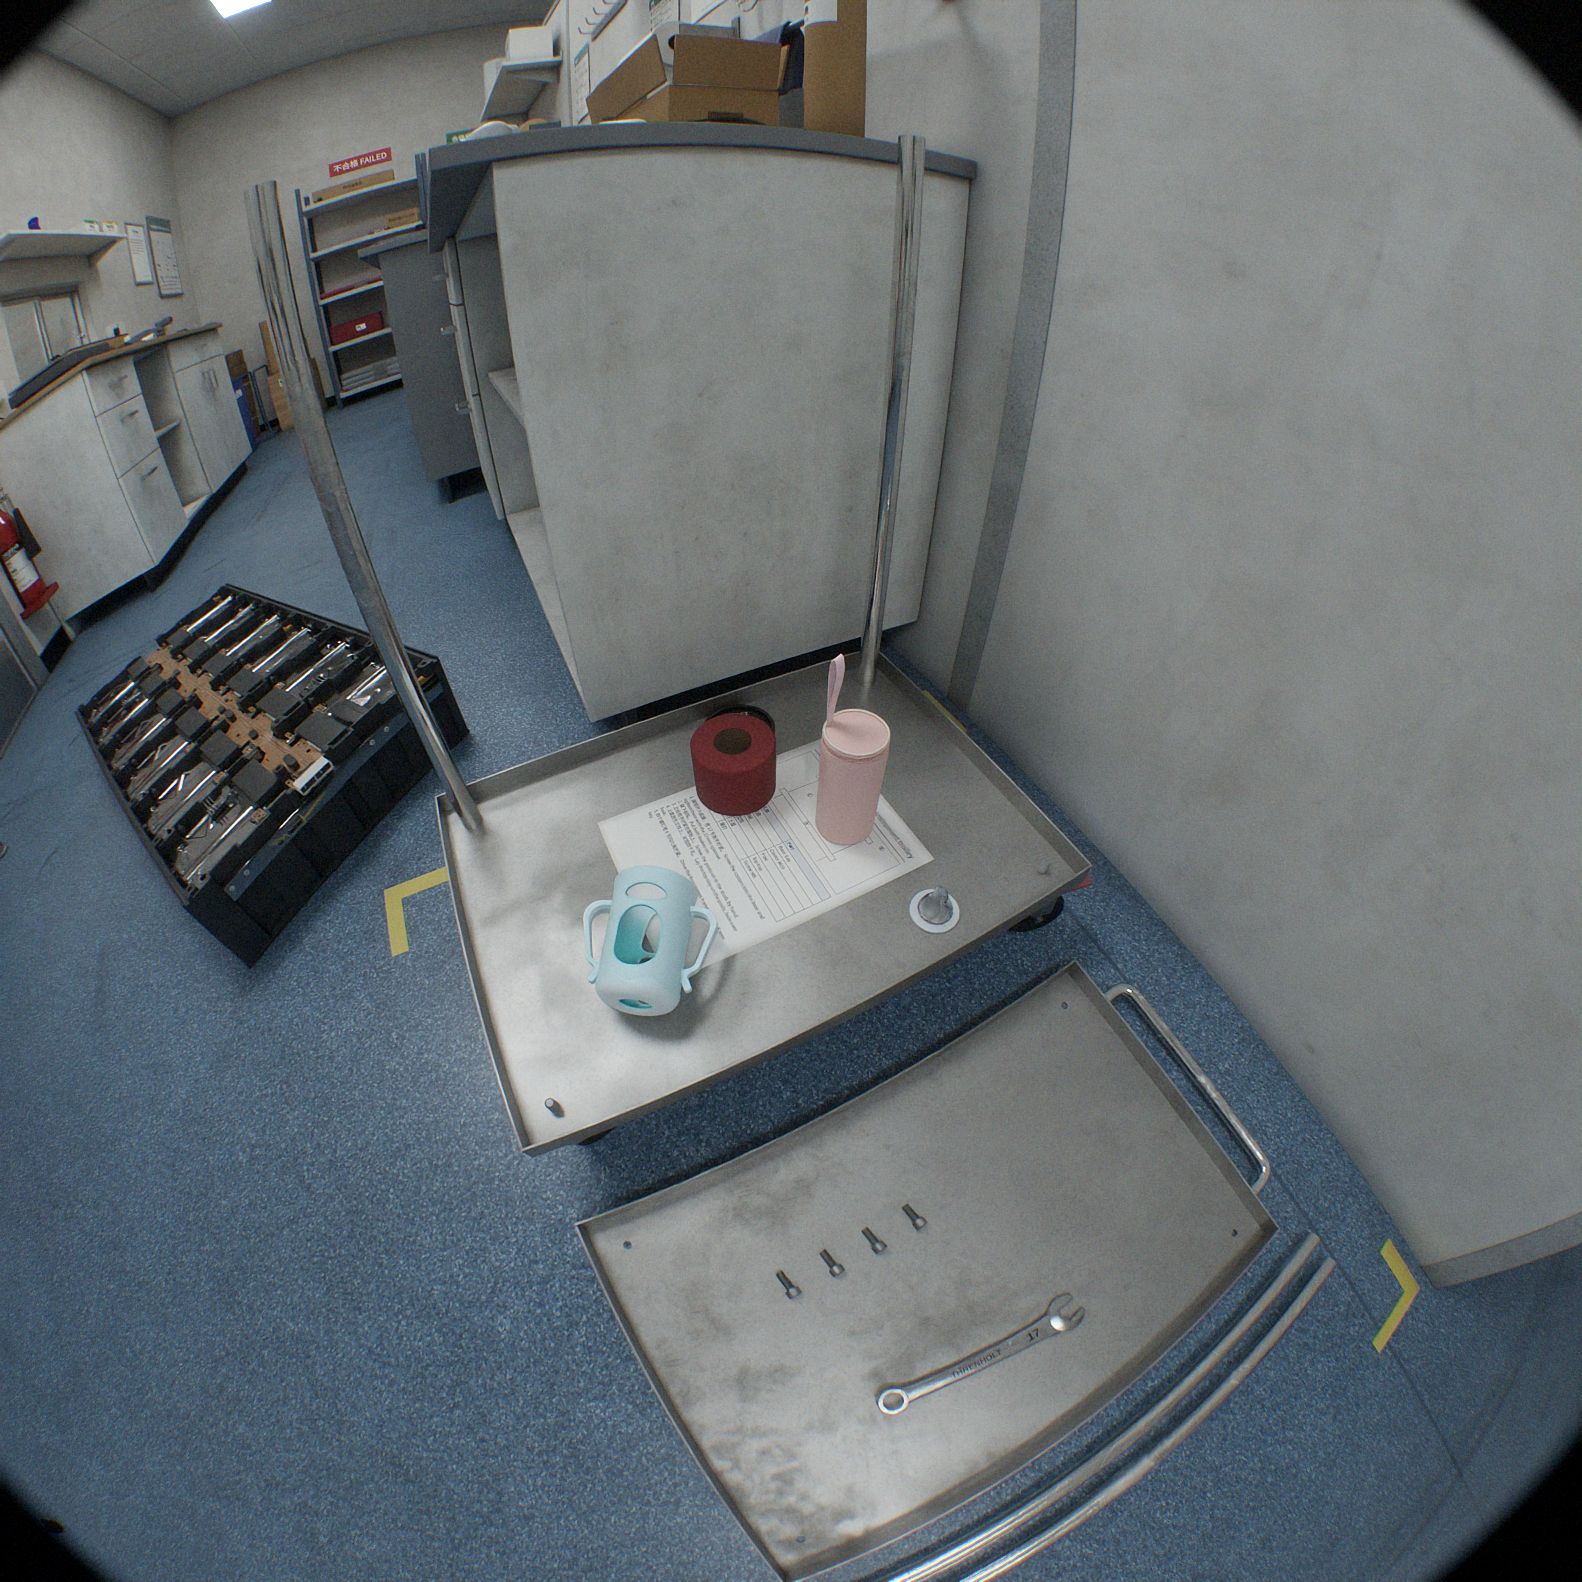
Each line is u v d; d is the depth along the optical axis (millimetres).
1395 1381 227
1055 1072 591
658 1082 487
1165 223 356
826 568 846
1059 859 641
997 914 598
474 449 1602
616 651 779
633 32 836
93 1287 279
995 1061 606
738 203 455
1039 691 810
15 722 1032
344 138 2145
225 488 2287
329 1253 426
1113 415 532
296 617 975
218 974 634
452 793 624
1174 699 608
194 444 1837
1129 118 304
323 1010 623
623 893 537
